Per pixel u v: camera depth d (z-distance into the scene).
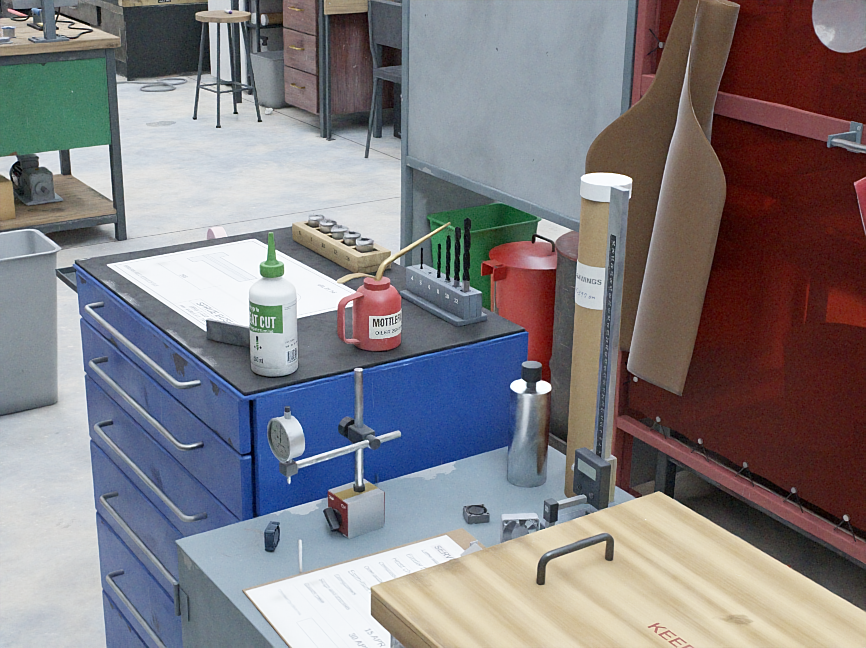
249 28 8.618
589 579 1.504
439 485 1.975
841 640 1.399
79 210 5.628
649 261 3.073
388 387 1.994
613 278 1.683
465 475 2.007
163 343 2.082
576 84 3.430
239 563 1.759
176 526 2.188
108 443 2.293
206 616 1.770
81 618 3.017
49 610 3.045
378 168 6.966
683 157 2.946
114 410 2.351
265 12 8.674
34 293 3.937
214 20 7.647
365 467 2.017
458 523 1.869
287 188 6.559
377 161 7.109
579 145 3.464
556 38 3.464
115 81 5.478
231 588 1.702
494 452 2.082
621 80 3.283
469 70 3.817
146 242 5.689
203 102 8.506
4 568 3.211
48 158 7.052
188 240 5.726
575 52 3.410
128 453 2.329
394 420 2.020
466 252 2.101
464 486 1.974
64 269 2.608
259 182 6.658
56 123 5.400
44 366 4.041
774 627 1.420
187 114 8.154
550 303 3.994
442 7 3.873
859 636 1.407
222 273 2.345
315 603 1.666
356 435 1.796
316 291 2.264
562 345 3.765
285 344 1.900
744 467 3.141
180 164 6.977
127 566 2.455
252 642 1.645
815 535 2.976
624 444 3.545
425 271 2.217
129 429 2.301
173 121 7.959
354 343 2.007
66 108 5.404
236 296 2.234
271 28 8.732
